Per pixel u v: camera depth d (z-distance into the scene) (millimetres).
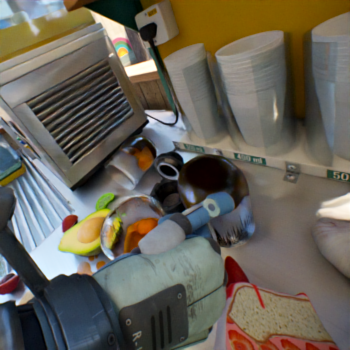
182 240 128
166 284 106
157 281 105
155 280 105
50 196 630
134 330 92
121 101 519
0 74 343
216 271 118
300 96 346
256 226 245
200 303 111
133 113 605
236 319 142
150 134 564
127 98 528
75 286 92
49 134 405
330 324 161
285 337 142
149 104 792
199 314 111
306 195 251
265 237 231
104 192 430
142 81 704
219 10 350
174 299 104
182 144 432
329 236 176
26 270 90
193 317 109
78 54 430
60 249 312
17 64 360
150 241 125
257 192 282
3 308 76
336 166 258
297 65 322
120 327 92
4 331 70
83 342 75
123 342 85
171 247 122
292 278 193
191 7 380
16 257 89
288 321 152
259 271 208
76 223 374
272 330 144
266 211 255
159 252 119
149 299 99
